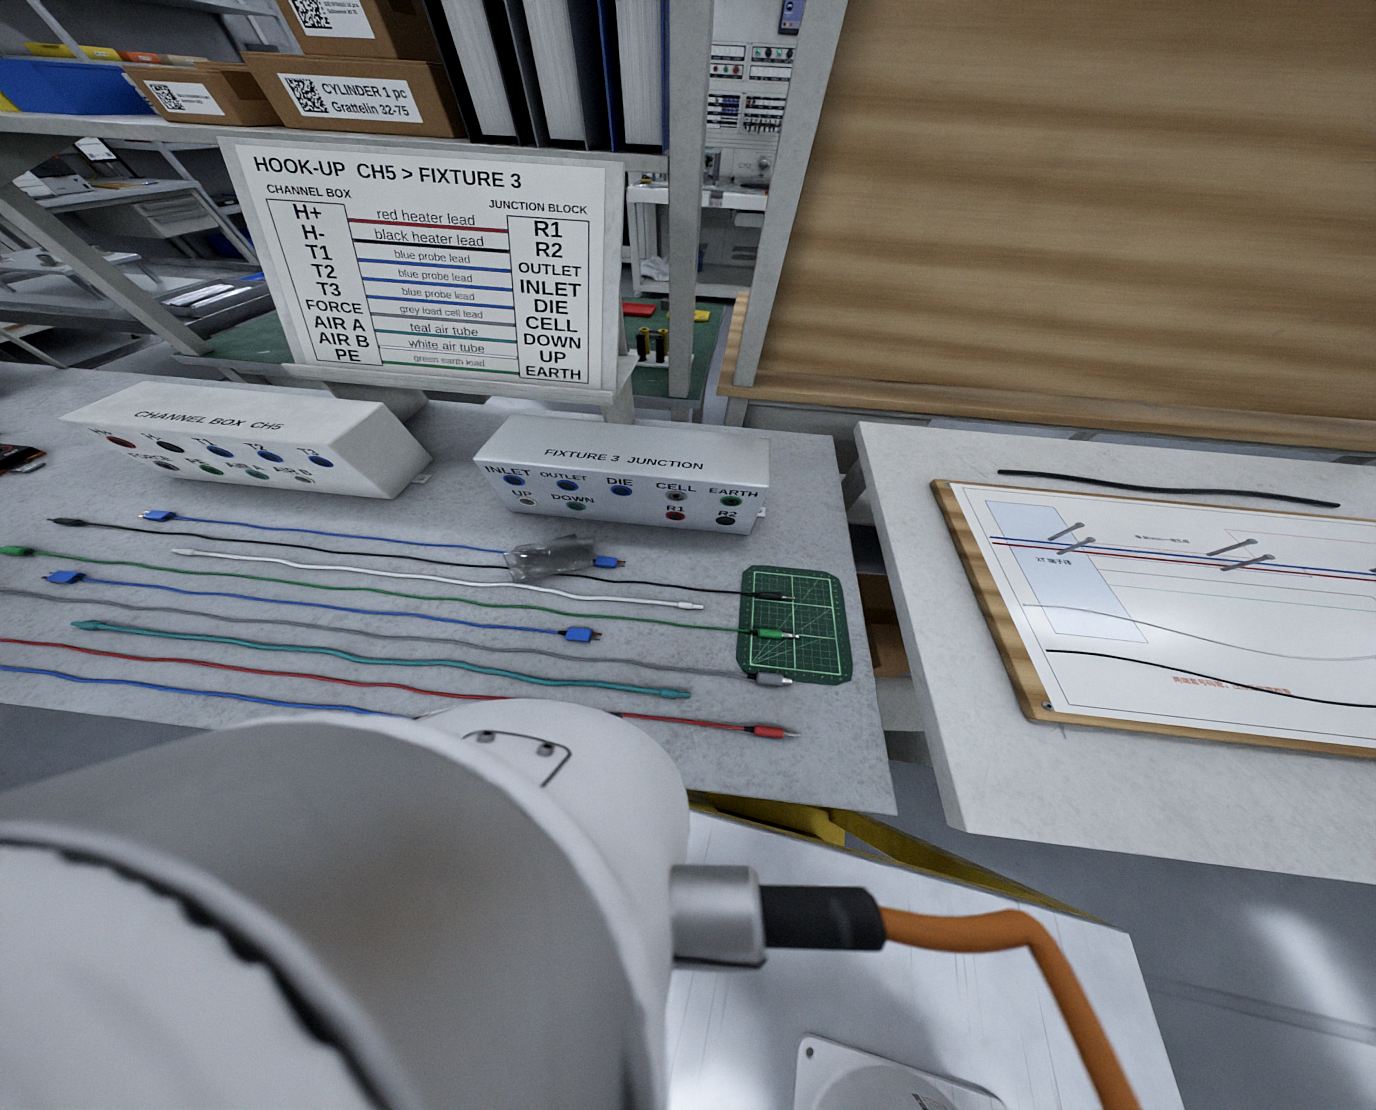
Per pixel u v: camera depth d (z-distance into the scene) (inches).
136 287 30.85
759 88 103.03
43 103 22.36
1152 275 22.91
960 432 28.42
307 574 20.07
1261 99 16.70
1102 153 18.66
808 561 21.92
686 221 21.82
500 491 21.46
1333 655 16.69
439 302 20.00
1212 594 18.65
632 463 19.11
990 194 20.44
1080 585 18.71
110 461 25.30
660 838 2.26
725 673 17.12
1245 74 16.17
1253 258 21.67
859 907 1.98
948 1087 9.87
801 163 19.11
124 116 23.32
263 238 19.28
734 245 136.76
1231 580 19.28
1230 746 14.54
